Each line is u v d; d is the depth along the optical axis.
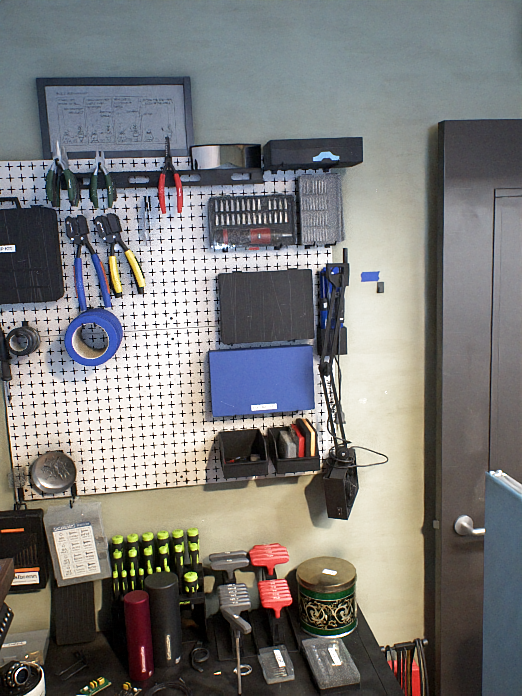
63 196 1.565
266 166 1.569
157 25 1.552
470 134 1.588
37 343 1.582
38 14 1.514
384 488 1.827
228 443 1.718
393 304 1.743
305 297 1.634
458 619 1.804
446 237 1.619
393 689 1.496
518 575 1.015
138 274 1.564
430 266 1.740
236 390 1.647
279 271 1.618
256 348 1.658
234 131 1.615
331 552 1.837
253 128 1.620
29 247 1.509
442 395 1.687
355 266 1.712
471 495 1.749
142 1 1.539
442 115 1.679
